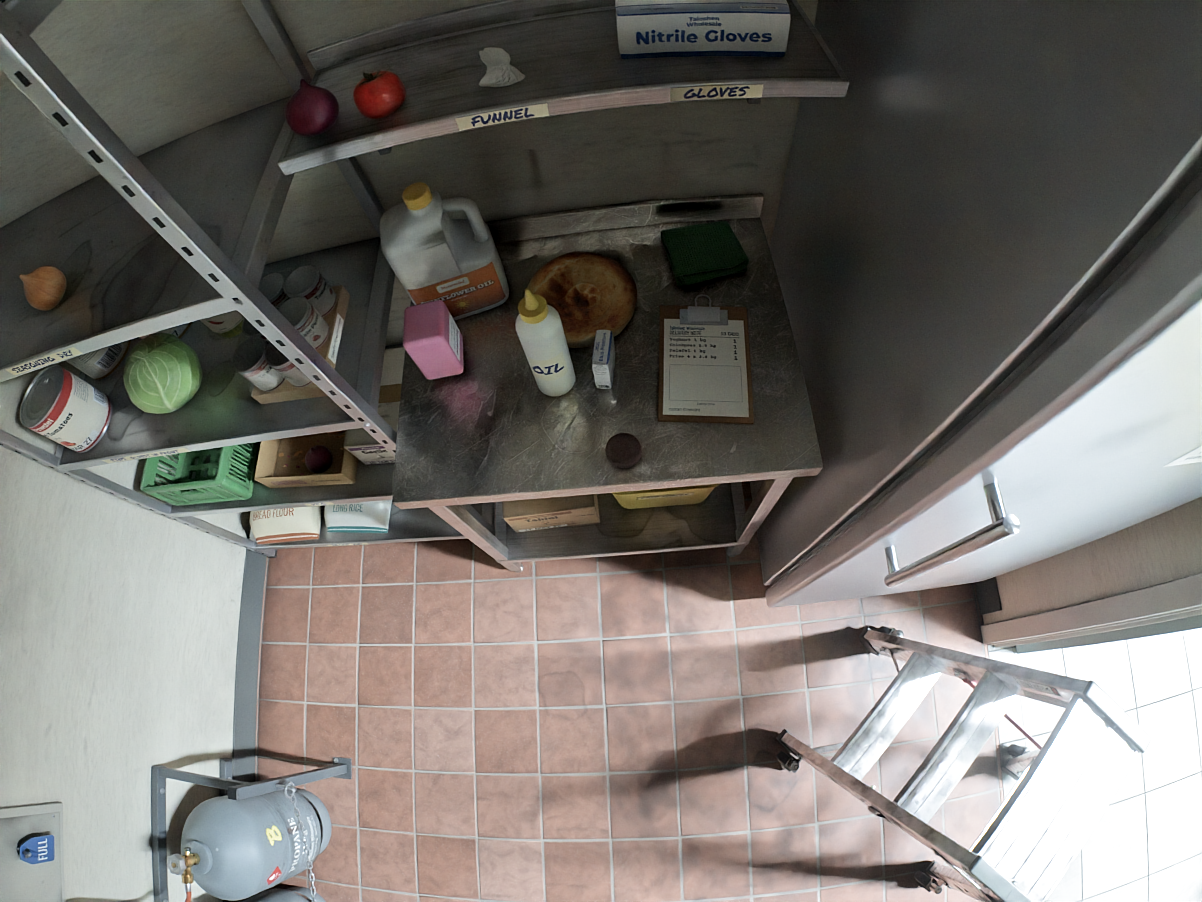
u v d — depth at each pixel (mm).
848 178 677
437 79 651
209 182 708
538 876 1479
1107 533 892
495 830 1543
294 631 1845
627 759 1568
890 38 473
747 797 1478
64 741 1001
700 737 1560
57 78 313
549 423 986
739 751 1529
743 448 921
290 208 1009
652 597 1723
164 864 1174
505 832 1537
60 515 1096
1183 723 1260
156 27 597
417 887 1505
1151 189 222
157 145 801
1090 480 528
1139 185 230
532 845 1515
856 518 847
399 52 698
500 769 1606
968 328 464
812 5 653
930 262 514
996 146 362
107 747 1125
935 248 498
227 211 670
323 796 1636
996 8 303
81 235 745
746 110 851
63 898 851
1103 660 1402
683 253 1042
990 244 404
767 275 1030
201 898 1294
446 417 1020
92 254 713
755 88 576
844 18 559
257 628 1845
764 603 1665
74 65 608
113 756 1137
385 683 1742
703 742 1554
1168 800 1188
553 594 1769
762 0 534
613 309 1003
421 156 930
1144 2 176
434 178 983
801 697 1554
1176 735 1254
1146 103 205
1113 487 564
